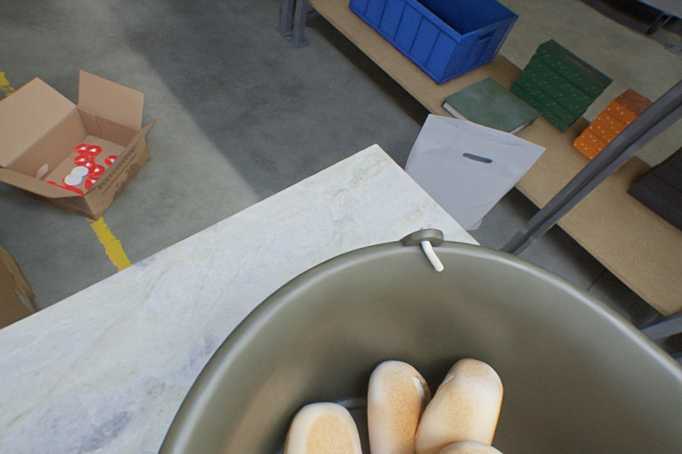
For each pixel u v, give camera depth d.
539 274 0.270
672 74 2.619
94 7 1.891
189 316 0.449
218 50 1.906
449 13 1.951
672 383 0.251
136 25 1.886
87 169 1.408
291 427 0.337
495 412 0.295
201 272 0.479
